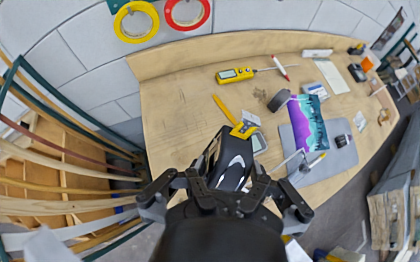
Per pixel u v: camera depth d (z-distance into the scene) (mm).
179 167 374
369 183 1157
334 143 416
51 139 511
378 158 1293
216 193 113
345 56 644
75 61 308
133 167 1144
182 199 338
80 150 570
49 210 186
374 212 856
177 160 381
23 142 245
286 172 379
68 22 199
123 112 654
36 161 207
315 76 535
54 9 143
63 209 244
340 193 1137
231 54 502
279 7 384
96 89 453
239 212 85
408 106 1906
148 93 458
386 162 1263
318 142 415
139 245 900
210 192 113
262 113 449
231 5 354
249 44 477
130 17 289
